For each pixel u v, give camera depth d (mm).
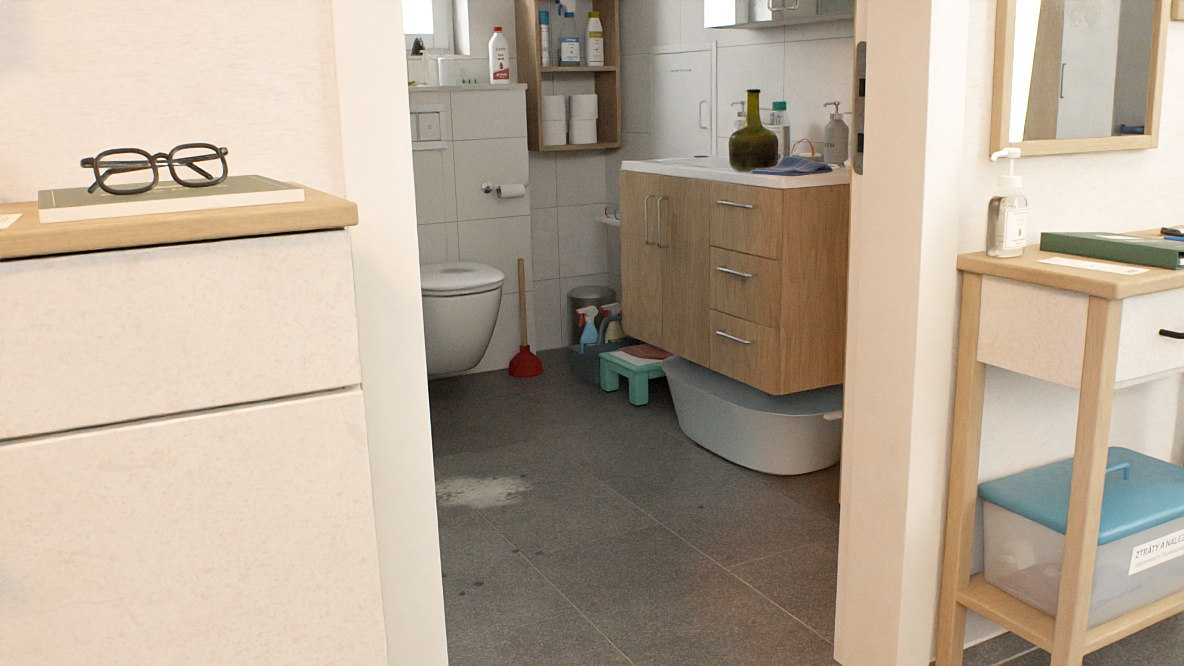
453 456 3010
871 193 1614
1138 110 1707
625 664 1891
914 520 1650
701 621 2038
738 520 2513
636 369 3392
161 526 825
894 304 1601
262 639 886
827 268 2516
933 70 1471
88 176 994
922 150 1502
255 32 1040
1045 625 1565
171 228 775
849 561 1787
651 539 2420
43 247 735
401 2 1094
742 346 2616
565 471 2870
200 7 1010
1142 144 1718
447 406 3494
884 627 1724
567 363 4005
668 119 3679
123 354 786
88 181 995
